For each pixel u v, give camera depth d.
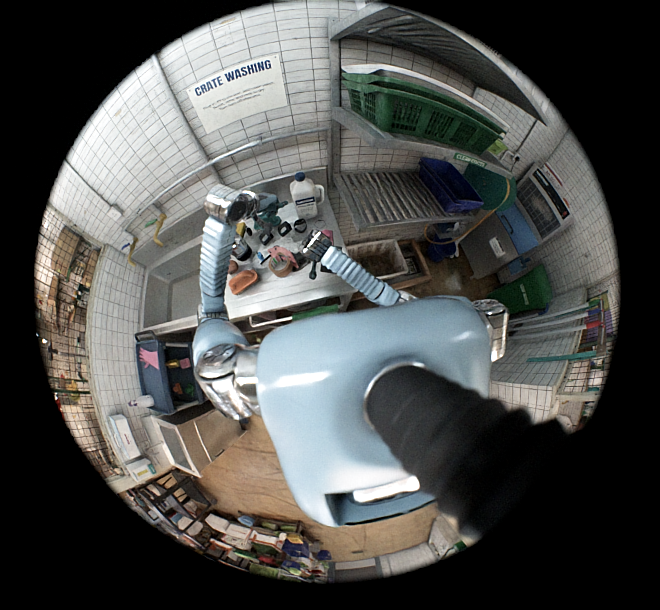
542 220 0.505
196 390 0.791
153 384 0.554
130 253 0.503
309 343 0.141
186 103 0.162
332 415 0.107
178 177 0.444
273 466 1.040
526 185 0.534
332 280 0.719
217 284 0.332
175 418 0.597
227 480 0.887
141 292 0.768
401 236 1.548
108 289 0.432
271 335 0.172
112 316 0.446
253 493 0.843
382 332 0.139
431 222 0.644
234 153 0.457
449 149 0.269
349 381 0.119
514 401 0.292
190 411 0.788
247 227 0.766
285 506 0.782
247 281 0.687
